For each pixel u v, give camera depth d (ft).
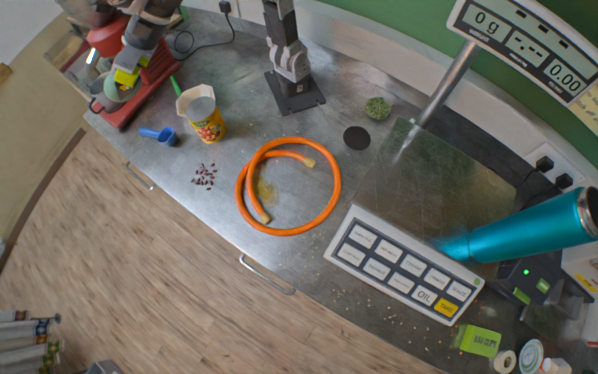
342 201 1.821
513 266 1.294
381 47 1.683
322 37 1.910
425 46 1.579
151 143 2.003
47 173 4.816
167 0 0.732
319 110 2.101
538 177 1.758
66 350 3.581
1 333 1.899
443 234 1.364
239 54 2.375
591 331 1.206
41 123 4.105
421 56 1.545
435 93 1.378
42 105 3.921
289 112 2.052
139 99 2.060
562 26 0.578
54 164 4.934
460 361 1.397
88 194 4.890
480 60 1.422
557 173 1.428
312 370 3.784
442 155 1.547
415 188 1.464
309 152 1.958
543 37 0.673
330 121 2.062
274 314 4.134
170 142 1.919
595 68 0.578
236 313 4.126
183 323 4.023
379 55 1.760
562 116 1.248
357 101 2.142
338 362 3.831
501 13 0.725
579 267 1.242
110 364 3.477
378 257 1.472
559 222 0.686
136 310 4.054
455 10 0.860
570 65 0.667
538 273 1.218
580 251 1.225
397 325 1.516
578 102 1.072
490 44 0.883
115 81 0.891
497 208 1.418
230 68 2.300
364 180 1.483
